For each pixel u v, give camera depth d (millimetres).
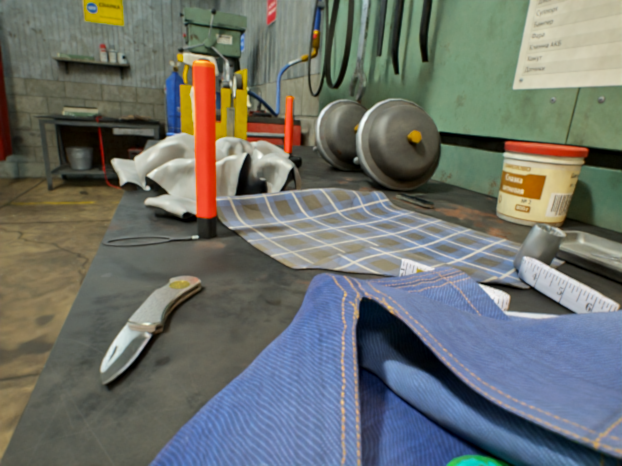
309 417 147
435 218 580
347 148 957
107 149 5042
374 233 486
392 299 191
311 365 164
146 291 299
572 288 313
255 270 352
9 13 4310
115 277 318
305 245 423
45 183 4607
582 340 180
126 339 228
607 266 378
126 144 5102
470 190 855
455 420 166
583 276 392
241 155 527
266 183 558
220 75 4729
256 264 365
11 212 3402
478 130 801
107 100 4884
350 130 960
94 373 206
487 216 622
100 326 249
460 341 176
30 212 3440
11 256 2489
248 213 496
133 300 284
